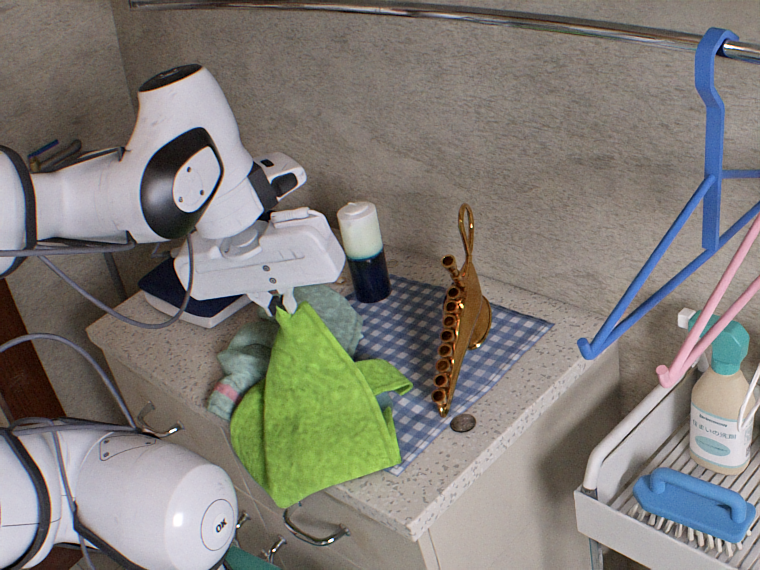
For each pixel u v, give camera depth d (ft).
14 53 4.020
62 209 2.041
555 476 3.770
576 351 3.636
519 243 3.880
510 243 3.910
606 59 3.066
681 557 2.943
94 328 3.791
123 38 4.687
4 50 3.947
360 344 3.658
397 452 3.078
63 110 4.547
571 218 3.627
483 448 3.150
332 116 4.036
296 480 2.964
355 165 4.163
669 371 1.926
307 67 3.920
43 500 1.541
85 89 4.652
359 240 3.695
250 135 4.503
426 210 4.080
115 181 2.025
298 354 2.979
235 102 4.403
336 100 3.951
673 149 3.160
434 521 2.965
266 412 3.114
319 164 4.315
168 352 3.620
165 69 4.608
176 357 3.589
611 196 3.445
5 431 1.494
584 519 3.161
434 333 3.731
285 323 2.920
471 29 3.288
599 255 3.670
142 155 2.034
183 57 4.433
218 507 1.964
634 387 4.050
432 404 3.342
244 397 3.236
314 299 3.781
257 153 4.565
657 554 3.017
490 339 3.694
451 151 3.756
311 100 4.048
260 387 3.273
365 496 2.938
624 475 3.406
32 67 4.185
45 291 4.890
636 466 3.479
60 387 5.233
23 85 4.173
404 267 4.194
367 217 3.657
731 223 3.226
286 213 2.615
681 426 4.040
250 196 2.500
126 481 1.854
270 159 2.648
